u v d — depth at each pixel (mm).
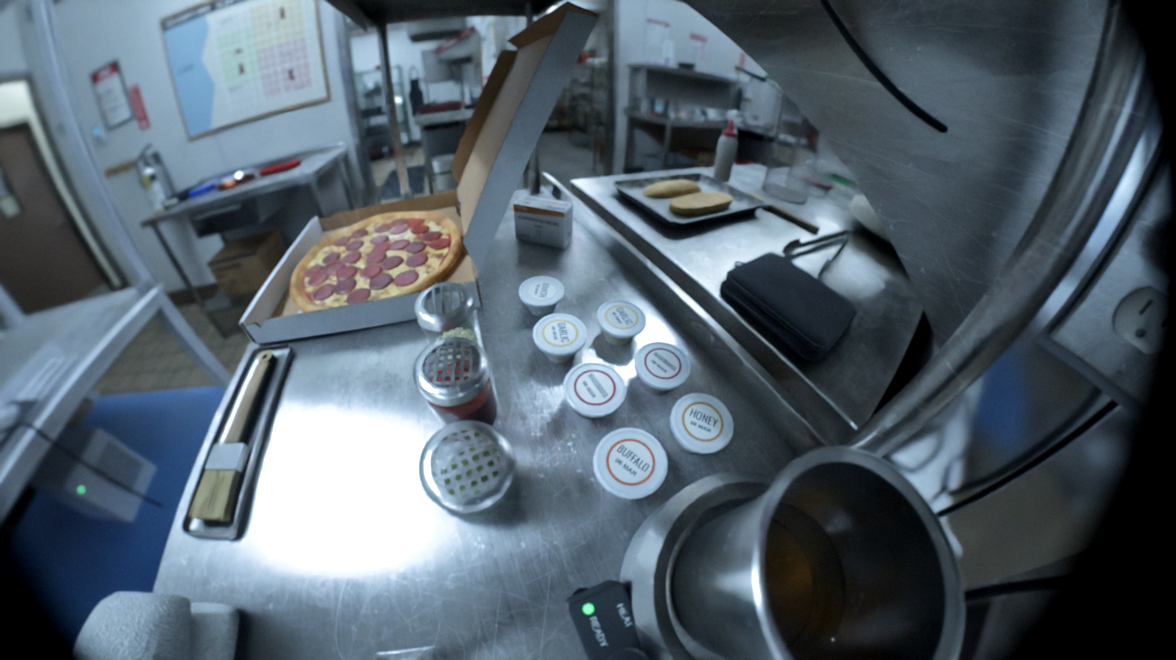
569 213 524
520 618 109
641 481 176
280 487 160
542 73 290
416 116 2758
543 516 177
